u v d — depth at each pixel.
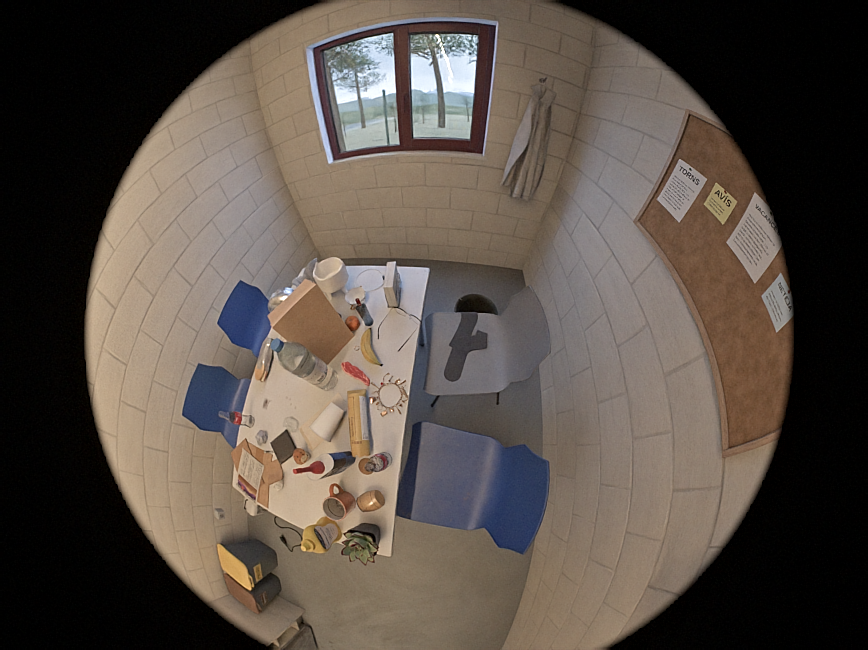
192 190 0.367
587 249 0.891
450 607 0.573
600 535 0.415
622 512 0.381
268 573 0.433
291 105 0.554
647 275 0.496
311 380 0.540
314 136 0.850
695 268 0.263
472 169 1.152
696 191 0.163
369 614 0.476
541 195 1.234
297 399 0.638
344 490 0.502
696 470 0.169
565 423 0.994
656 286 0.455
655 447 0.369
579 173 0.819
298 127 0.742
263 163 0.819
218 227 0.683
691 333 0.305
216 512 0.470
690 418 0.262
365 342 0.718
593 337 0.857
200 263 0.623
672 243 0.339
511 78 0.498
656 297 0.460
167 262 0.373
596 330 0.835
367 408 0.640
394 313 0.822
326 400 0.645
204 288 0.695
